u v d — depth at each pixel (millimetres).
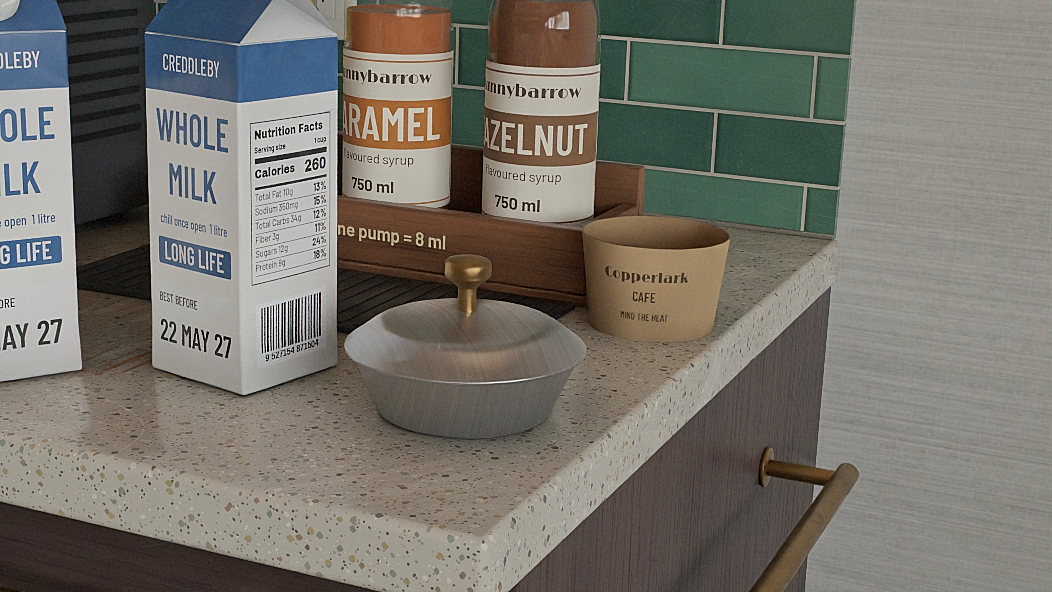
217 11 798
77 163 1122
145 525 730
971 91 1163
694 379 906
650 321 936
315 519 690
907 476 1248
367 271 1066
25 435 756
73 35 1099
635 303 934
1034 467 1206
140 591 800
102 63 1132
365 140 1062
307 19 817
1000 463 1216
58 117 811
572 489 743
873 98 1193
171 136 814
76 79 1106
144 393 821
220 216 804
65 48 805
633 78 1255
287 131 809
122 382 836
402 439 769
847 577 1288
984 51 1152
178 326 840
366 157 1064
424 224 1040
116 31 1139
